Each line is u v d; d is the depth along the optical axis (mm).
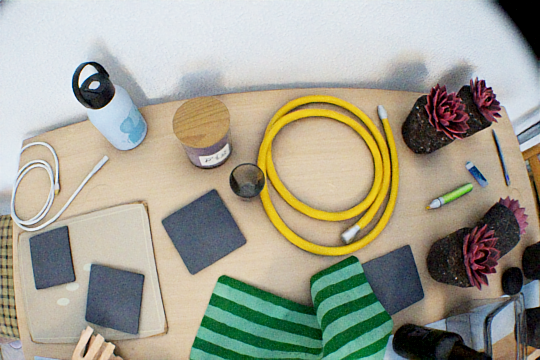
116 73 437
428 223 478
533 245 433
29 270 464
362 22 367
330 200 486
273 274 467
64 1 249
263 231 478
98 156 505
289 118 491
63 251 465
